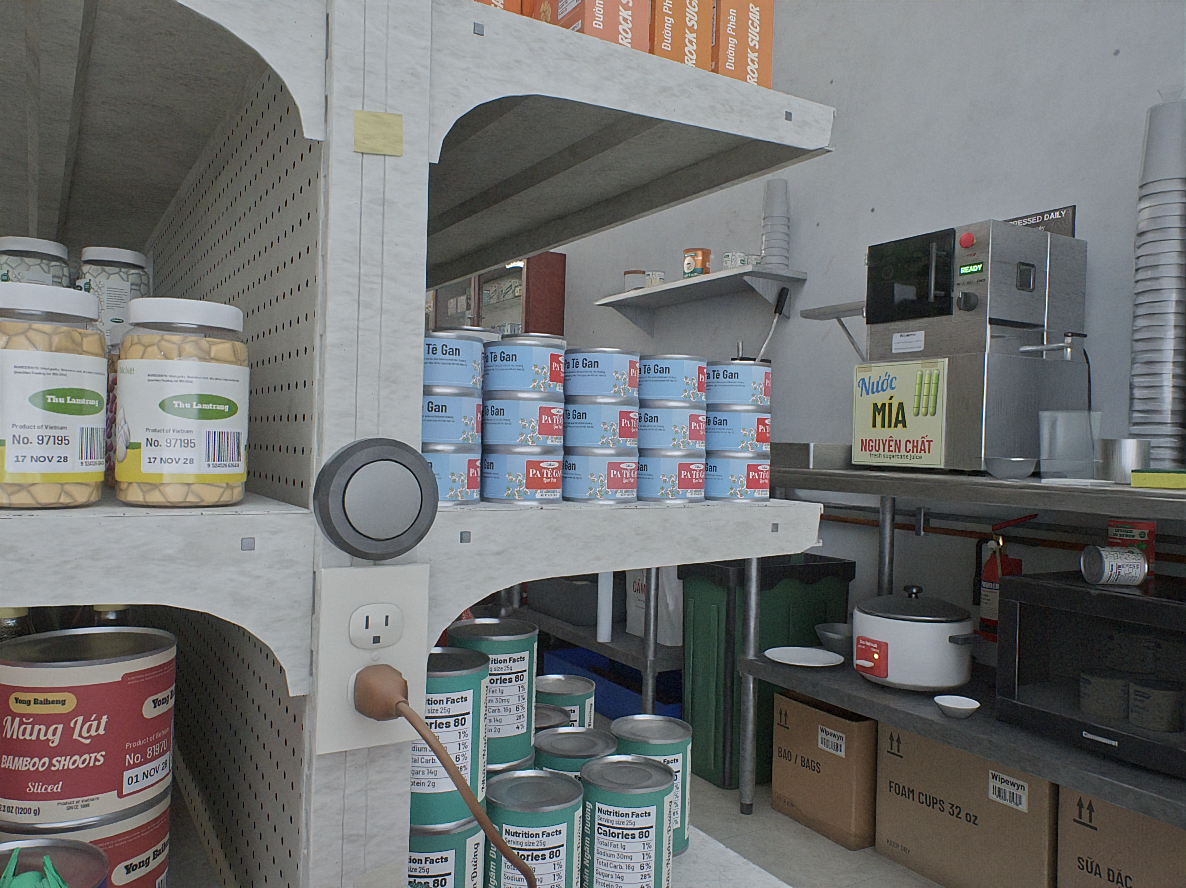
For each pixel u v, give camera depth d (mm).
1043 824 1825
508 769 813
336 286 582
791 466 2305
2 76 819
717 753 2542
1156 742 1579
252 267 879
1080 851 1767
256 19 571
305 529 591
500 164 1020
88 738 676
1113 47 2194
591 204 1178
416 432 612
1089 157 2234
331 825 588
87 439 562
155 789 719
